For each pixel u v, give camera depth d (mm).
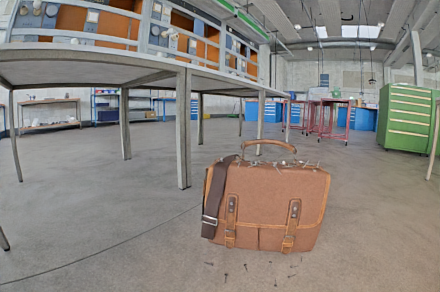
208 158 1738
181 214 777
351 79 15035
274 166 525
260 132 1811
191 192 1010
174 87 1877
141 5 1156
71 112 4081
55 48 400
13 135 696
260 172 513
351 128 5660
